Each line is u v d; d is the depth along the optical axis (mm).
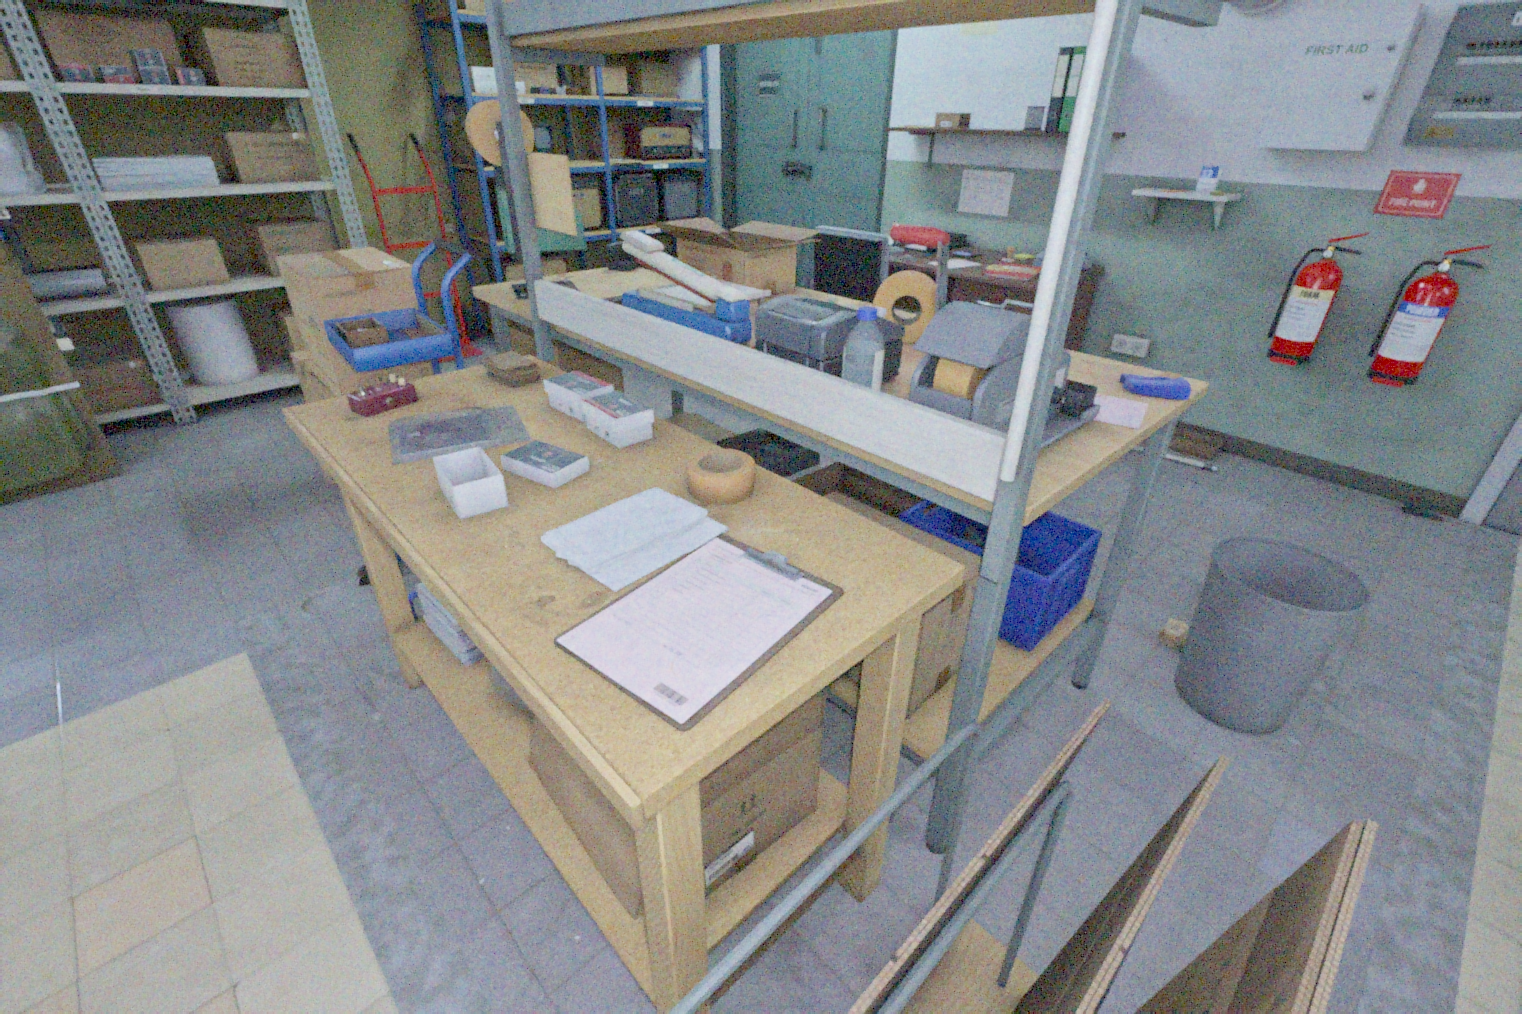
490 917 1329
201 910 1334
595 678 790
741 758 1075
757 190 4967
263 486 2830
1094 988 566
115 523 2566
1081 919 1339
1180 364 3247
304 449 3141
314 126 3784
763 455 2323
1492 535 2606
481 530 1066
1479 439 2592
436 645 1711
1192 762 1669
